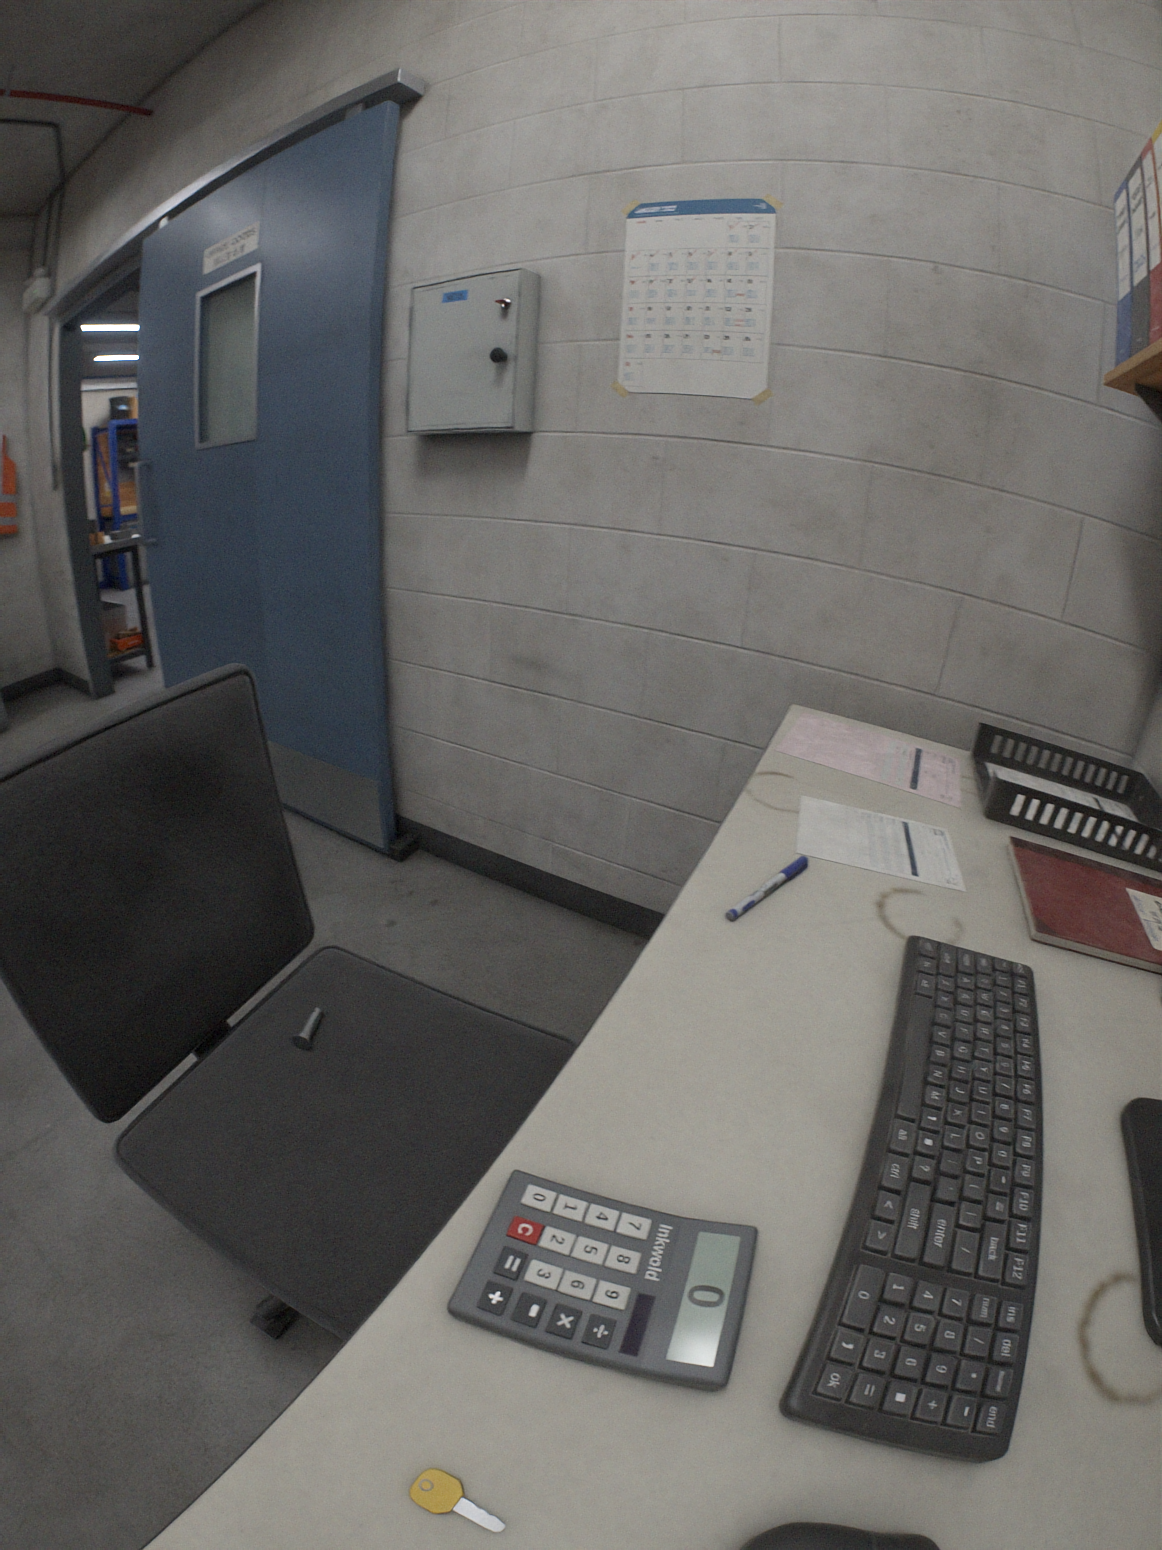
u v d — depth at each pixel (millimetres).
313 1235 493
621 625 1314
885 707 1102
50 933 474
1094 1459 112
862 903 592
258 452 1516
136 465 1758
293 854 821
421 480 1409
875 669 1085
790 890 611
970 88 498
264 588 1705
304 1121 616
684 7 621
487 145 956
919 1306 225
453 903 1705
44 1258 650
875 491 959
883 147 649
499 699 1550
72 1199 774
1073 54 338
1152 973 463
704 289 938
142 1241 750
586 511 1248
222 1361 601
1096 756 907
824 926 560
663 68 725
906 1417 171
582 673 1407
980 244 662
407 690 1693
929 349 801
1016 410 769
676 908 581
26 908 448
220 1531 115
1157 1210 235
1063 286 621
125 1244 734
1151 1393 131
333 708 1740
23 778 446
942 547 937
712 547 1153
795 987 489
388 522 1506
